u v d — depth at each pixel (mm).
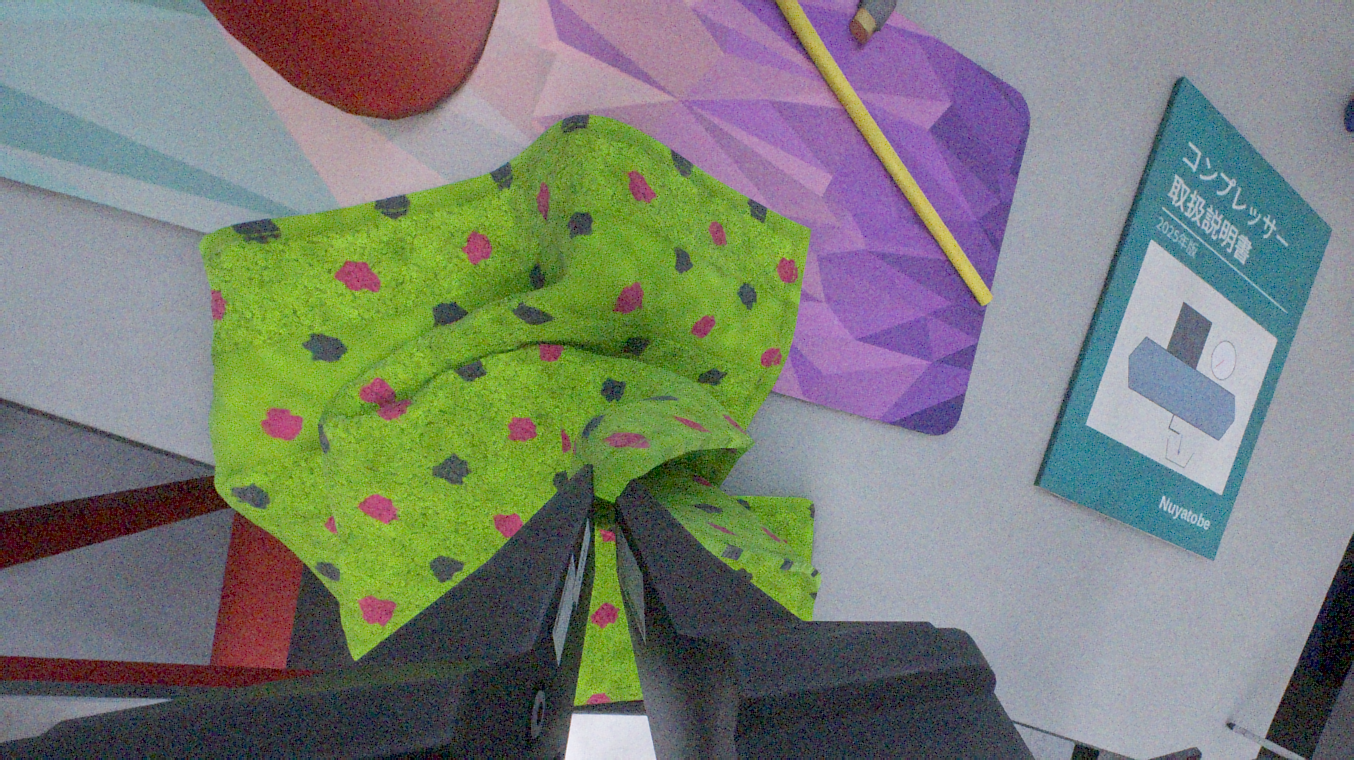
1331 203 419
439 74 193
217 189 183
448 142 205
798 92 250
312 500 203
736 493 272
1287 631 487
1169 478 386
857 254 273
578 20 214
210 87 179
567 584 82
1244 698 477
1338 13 389
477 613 69
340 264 194
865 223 272
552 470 225
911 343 293
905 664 56
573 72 216
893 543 313
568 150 189
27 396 176
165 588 816
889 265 281
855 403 285
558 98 216
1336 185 418
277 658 708
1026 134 300
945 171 285
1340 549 500
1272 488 446
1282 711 1613
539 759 73
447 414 194
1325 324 439
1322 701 1547
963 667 58
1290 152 392
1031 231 317
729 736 54
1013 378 328
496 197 208
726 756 55
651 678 91
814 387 275
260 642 699
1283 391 432
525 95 211
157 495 518
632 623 102
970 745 57
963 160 288
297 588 705
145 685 258
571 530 89
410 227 201
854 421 291
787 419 277
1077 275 334
